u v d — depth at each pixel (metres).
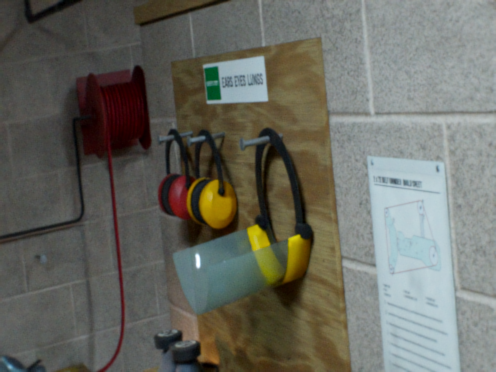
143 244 4.759
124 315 4.420
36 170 4.543
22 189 4.520
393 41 1.566
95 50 4.633
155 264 4.786
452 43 1.423
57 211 4.588
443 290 1.516
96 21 4.629
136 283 4.752
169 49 2.541
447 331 1.519
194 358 2.301
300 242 1.876
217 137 2.221
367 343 1.765
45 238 4.570
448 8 1.422
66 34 4.574
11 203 4.503
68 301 4.624
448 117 1.460
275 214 2.031
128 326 4.743
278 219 2.021
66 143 4.594
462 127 1.427
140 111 4.420
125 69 4.692
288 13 1.892
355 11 1.662
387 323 1.684
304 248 1.886
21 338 4.543
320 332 1.906
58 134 4.577
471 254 1.444
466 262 1.458
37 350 4.574
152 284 4.784
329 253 1.831
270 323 2.124
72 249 4.622
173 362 2.349
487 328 1.430
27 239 4.538
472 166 1.416
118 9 4.668
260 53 2.002
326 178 1.805
